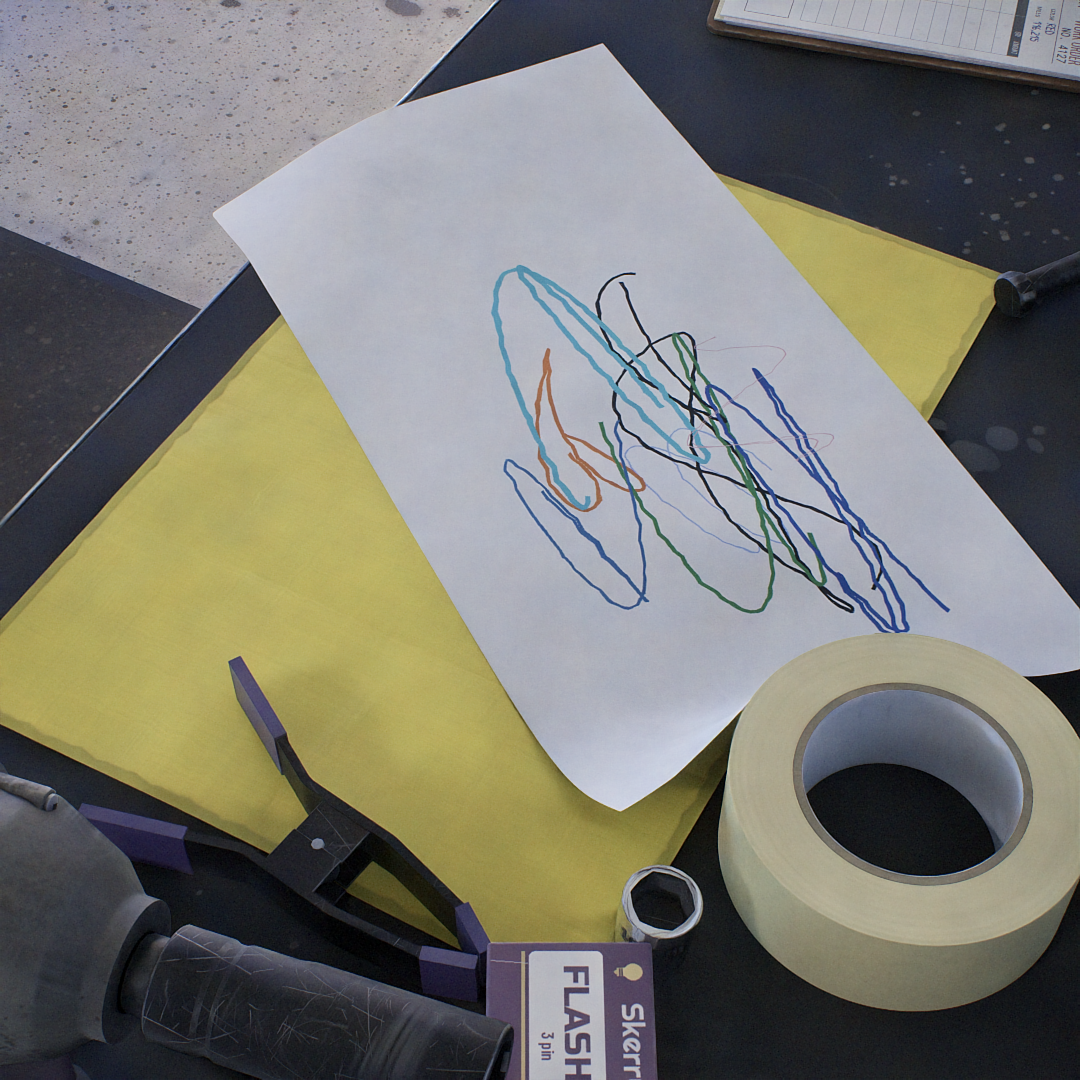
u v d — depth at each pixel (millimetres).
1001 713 697
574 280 907
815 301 899
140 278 2468
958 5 1037
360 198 943
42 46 2775
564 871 708
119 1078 657
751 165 964
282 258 917
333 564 798
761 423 850
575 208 939
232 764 736
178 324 2408
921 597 790
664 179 954
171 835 688
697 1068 661
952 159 968
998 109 993
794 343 881
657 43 1027
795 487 826
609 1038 628
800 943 667
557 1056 624
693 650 771
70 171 2600
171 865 705
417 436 842
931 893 650
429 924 694
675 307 896
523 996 637
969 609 786
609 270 912
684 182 952
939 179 958
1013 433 849
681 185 951
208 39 2788
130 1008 428
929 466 835
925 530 812
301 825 693
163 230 2526
